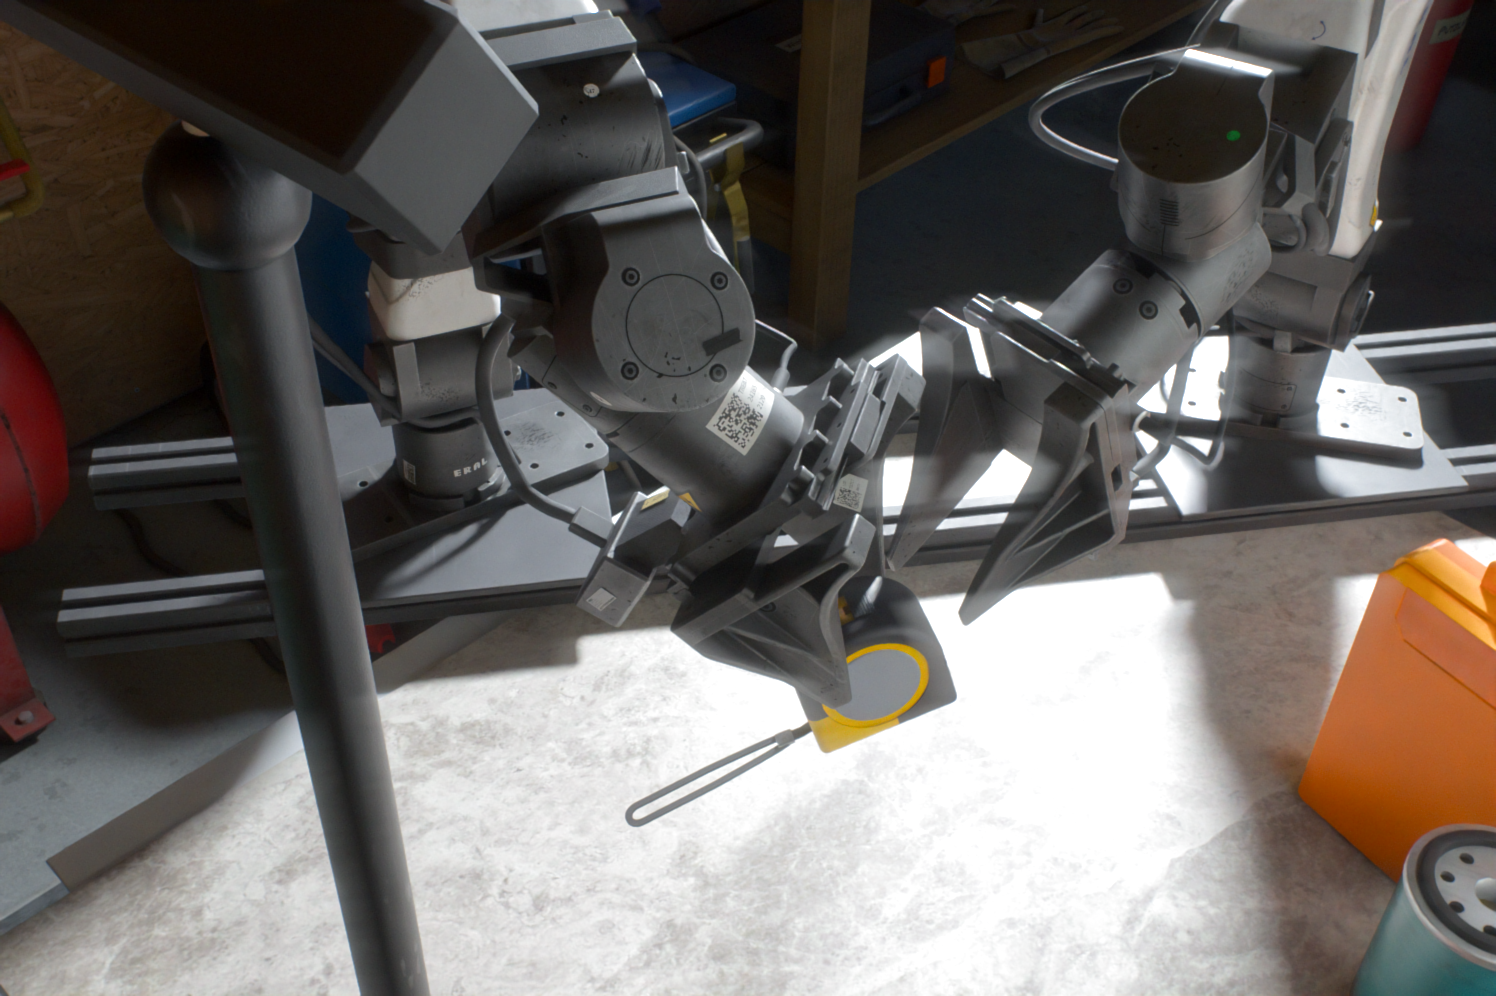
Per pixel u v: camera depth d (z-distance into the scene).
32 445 1.724
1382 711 0.816
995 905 0.836
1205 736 0.929
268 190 0.269
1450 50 2.968
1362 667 0.817
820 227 2.397
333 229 1.913
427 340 0.909
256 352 0.290
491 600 0.986
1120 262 0.694
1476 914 0.700
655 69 1.778
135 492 1.055
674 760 0.906
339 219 1.891
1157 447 0.794
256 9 0.232
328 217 1.908
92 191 2.140
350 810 0.373
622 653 0.969
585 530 0.701
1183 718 0.939
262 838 0.860
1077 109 3.208
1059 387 0.642
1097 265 0.701
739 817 0.876
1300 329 1.010
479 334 0.914
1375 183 0.978
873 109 2.626
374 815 0.377
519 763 0.902
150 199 0.270
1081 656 0.976
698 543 0.629
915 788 0.894
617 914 0.827
